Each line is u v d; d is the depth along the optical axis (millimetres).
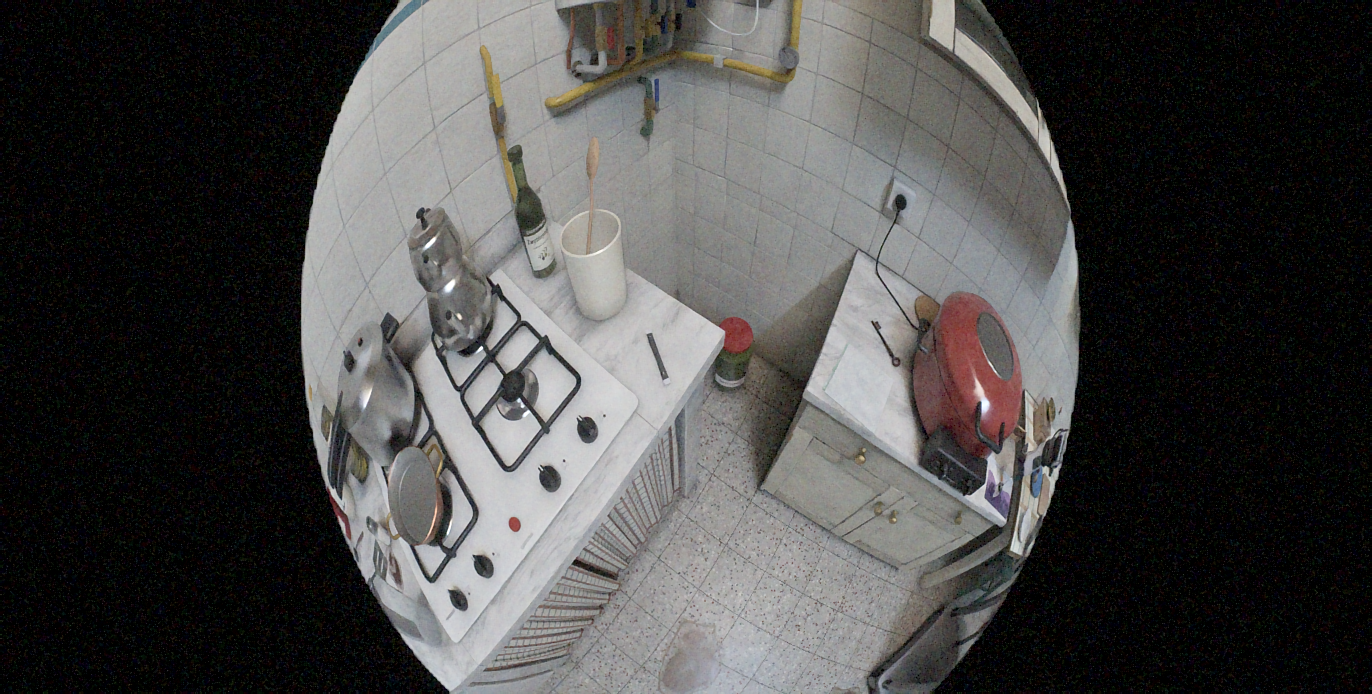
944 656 515
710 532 1246
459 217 640
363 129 273
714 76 1019
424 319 614
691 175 1351
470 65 478
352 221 335
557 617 593
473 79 506
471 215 671
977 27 306
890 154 798
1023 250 554
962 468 510
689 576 1137
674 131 1264
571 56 714
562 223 973
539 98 700
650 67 985
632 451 533
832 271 1179
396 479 371
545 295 722
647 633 985
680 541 1223
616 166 1077
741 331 1475
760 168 1137
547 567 408
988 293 740
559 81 726
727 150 1177
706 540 1226
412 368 579
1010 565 469
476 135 589
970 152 589
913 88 628
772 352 1655
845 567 1110
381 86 269
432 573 334
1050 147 162
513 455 502
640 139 1118
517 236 816
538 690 722
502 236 769
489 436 517
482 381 580
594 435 524
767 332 1593
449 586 333
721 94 1049
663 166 1305
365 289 425
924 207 803
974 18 290
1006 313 700
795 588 1085
